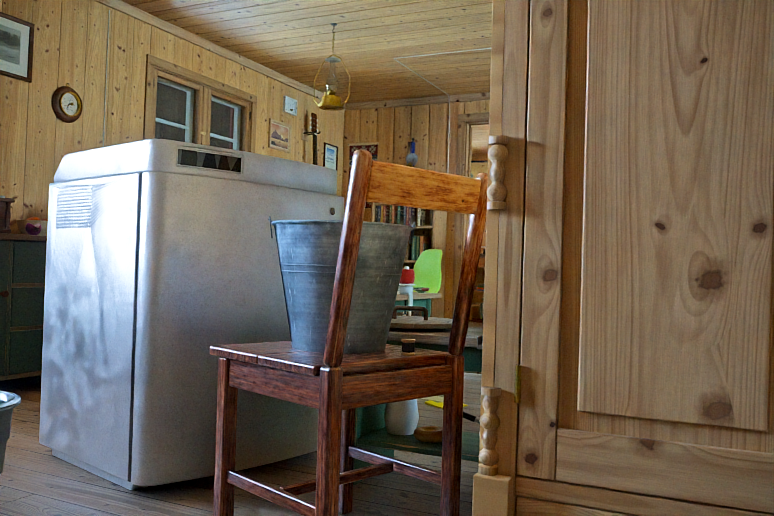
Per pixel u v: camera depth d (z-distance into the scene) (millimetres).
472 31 4654
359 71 5690
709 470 1020
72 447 2124
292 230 1542
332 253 1514
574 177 1126
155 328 1893
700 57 1044
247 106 5467
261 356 1472
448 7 4238
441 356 1598
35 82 3784
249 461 2087
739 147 1018
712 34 1038
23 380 3641
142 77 4479
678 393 1044
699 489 1025
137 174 1932
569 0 1136
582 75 1126
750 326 1005
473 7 4224
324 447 1325
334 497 1331
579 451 1100
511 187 1159
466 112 6306
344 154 6826
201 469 1976
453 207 1490
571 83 1133
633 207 1079
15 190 3693
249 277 2080
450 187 1473
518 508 1138
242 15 4485
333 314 1321
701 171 1039
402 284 3877
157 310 1895
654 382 1058
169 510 1813
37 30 3786
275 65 5594
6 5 3619
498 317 1162
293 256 1553
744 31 1020
